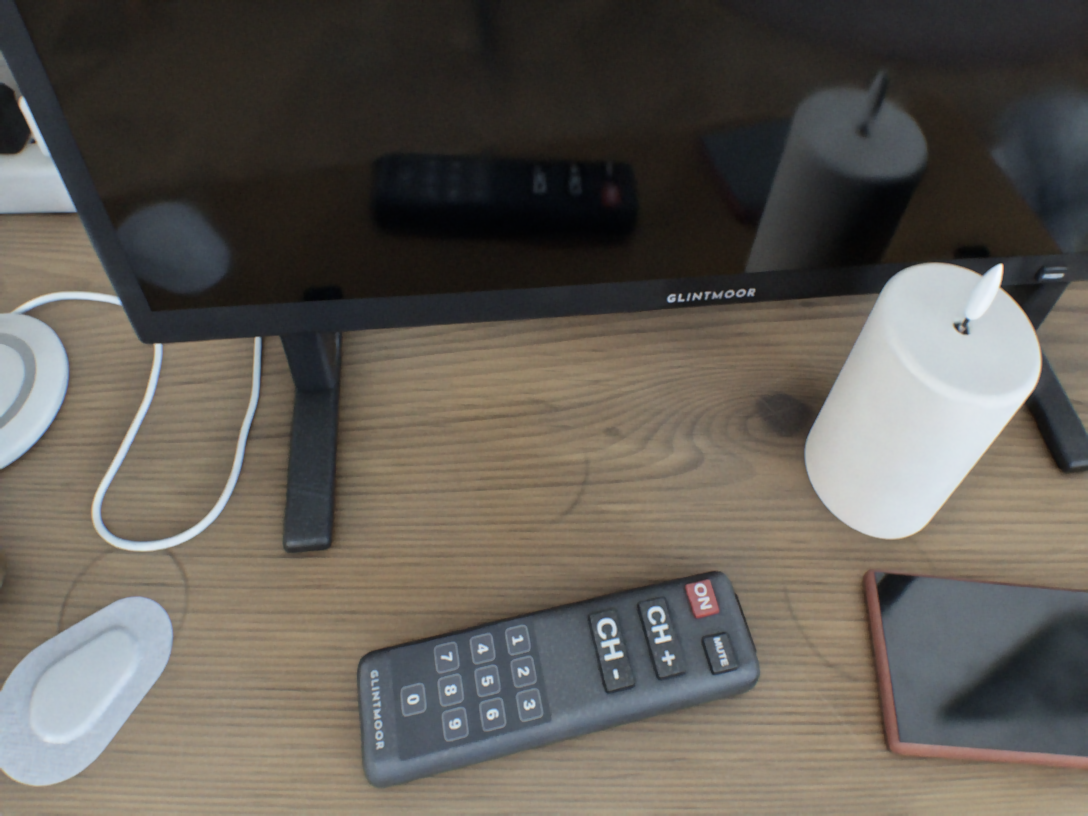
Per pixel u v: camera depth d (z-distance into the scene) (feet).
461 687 1.013
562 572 1.175
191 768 1.000
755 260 1.173
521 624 1.062
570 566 1.181
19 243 1.488
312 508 1.172
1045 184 1.133
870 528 1.220
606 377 1.382
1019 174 1.112
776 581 1.186
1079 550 1.239
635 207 1.065
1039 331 1.497
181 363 1.351
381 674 1.018
